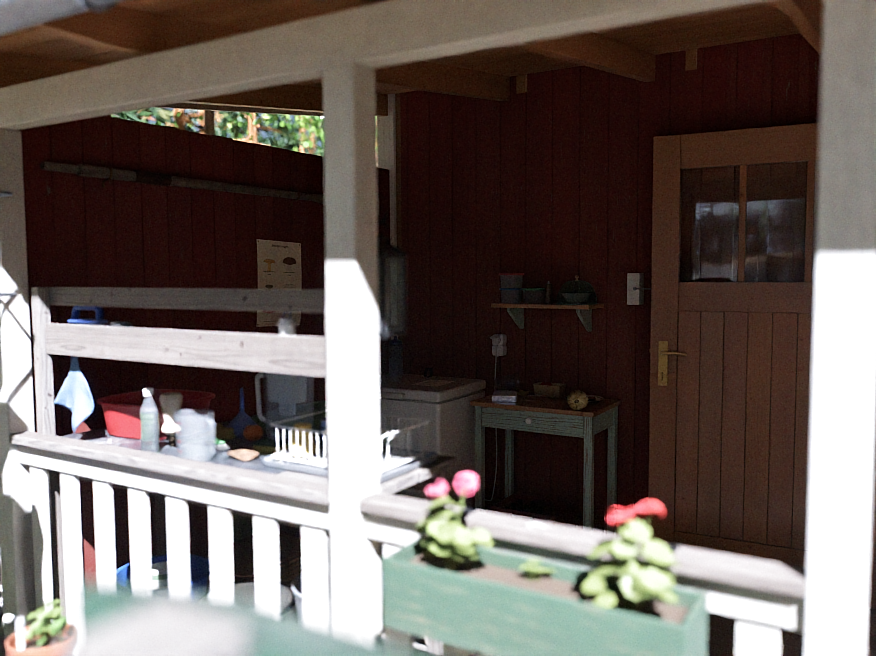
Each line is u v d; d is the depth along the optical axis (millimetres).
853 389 1245
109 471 2304
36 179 2625
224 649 415
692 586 1425
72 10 1633
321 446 2472
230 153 3370
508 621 1406
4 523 2576
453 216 4240
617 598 1419
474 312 4197
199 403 2699
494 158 4074
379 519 1791
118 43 2029
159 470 2143
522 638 1394
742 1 1347
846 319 1243
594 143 3800
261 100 3528
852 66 1216
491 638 1427
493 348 4100
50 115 2315
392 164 4389
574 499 3966
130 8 2056
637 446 3788
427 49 1628
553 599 1357
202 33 2267
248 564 3412
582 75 3808
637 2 1392
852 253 1233
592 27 1486
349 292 1762
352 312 1761
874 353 1228
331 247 1780
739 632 1397
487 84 3795
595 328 3860
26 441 2472
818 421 1274
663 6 1371
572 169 3855
